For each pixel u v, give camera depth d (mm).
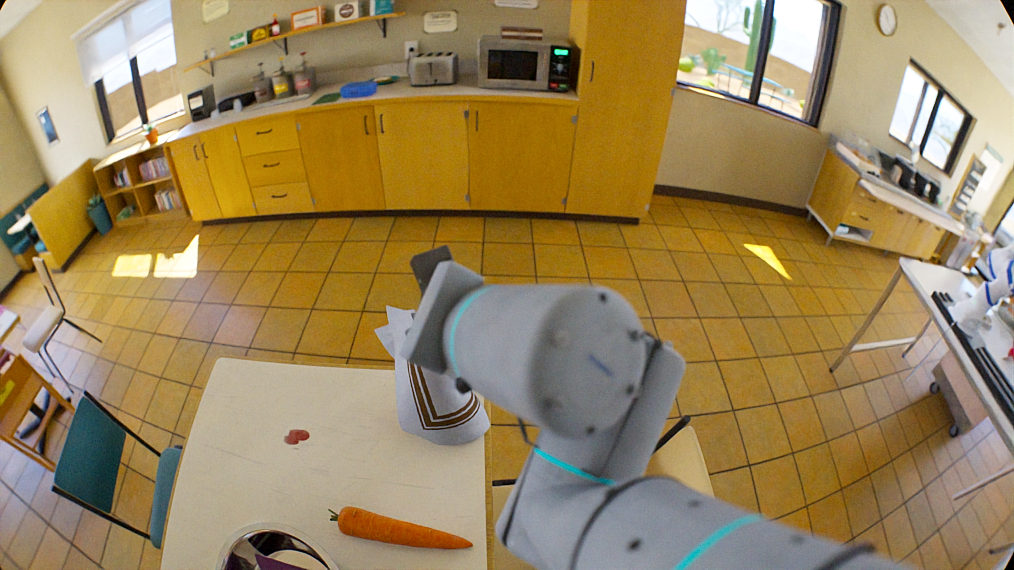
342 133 2140
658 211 2876
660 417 285
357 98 2009
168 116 2361
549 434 300
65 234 2078
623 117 2089
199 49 1952
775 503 1212
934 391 1409
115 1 1276
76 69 1533
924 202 2127
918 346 1808
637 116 2078
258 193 2383
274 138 2110
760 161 2772
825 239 2859
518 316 240
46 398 1090
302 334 1874
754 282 2309
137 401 1377
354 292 2115
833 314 2095
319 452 701
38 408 957
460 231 2559
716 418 1579
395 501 644
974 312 650
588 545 178
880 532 897
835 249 2749
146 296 1981
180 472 583
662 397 284
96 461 537
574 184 2416
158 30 1659
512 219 2680
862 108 2158
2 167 1474
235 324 1881
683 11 1581
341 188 2408
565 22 2157
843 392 1605
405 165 2318
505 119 2124
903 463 1138
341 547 558
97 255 2346
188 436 659
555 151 2262
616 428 274
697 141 2719
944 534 697
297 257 2328
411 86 2160
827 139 2491
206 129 1944
